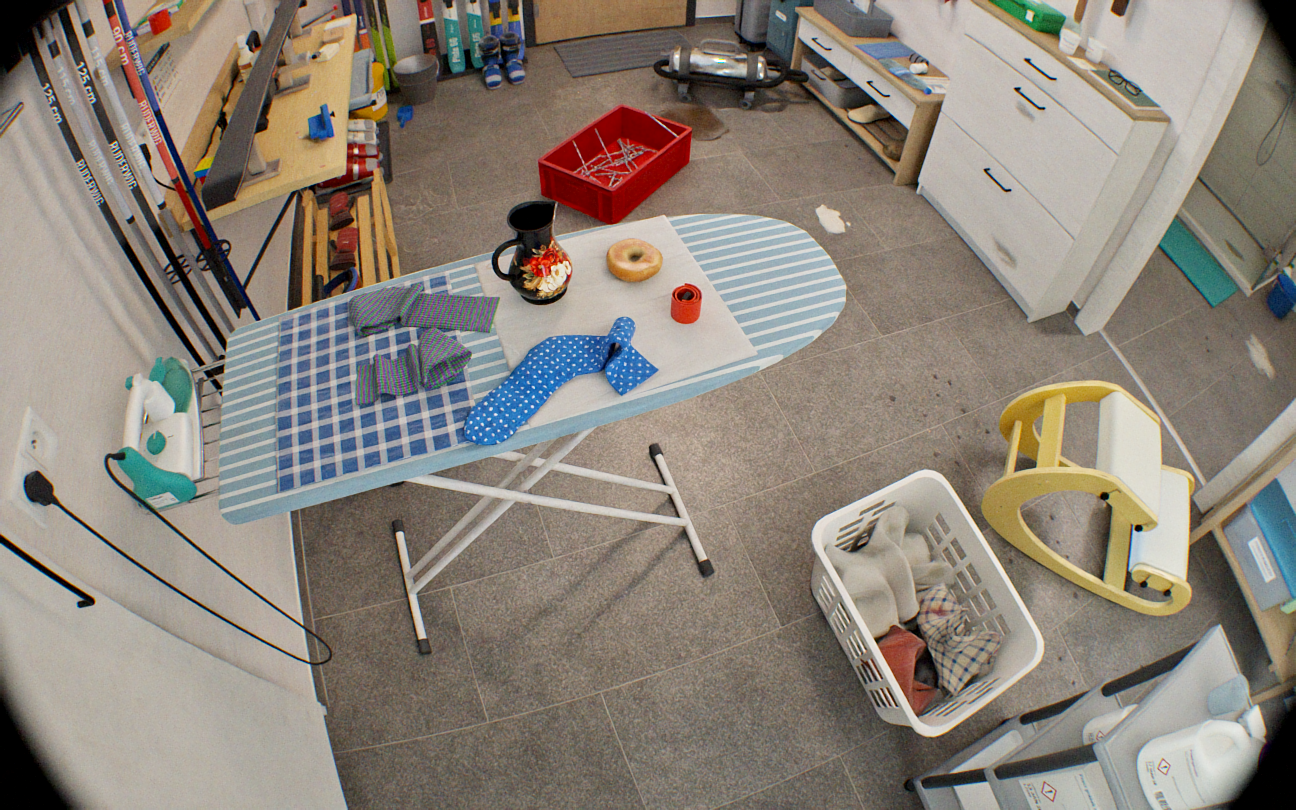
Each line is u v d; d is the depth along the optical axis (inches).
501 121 111.75
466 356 36.23
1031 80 68.20
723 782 50.62
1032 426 66.60
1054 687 54.05
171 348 43.14
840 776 50.55
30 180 23.29
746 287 40.25
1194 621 56.24
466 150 105.96
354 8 108.33
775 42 123.58
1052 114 67.10
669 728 53.84
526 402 34.28
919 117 91.47
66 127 24.92
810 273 41.23
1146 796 21.50
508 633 58.92
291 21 58.68
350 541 63.62
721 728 53.85
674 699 55.56
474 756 51.26
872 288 87.69
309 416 33.65
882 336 82.50
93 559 25.42
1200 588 58.85
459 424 33.55
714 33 138.66
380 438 33.01
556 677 56.52
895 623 54.13
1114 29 59.23
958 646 51.22
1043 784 31.64
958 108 84.15
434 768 50.15
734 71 109.70
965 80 80.27
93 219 31.72
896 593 56.58
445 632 58.54
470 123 111.58
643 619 60.33
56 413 25.06
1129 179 64.14
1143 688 52.23
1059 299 83.29
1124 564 60.17
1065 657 55.98
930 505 59.85
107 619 24.05
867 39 101.94
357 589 60.47
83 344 29.34
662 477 69.71
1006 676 47.48
